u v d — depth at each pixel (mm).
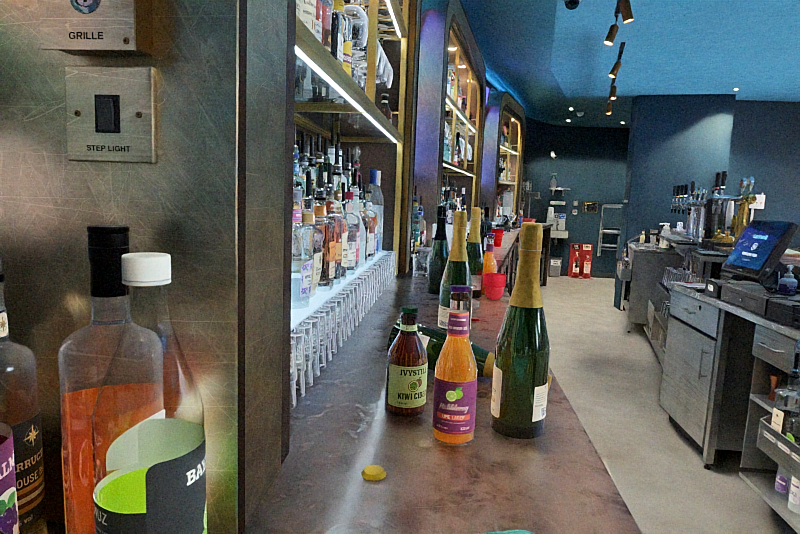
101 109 483
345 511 604
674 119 6614
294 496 630
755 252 2583
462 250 1342
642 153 6772
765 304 2397
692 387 3022
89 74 486
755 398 2409
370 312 1628
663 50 4734
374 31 1480
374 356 1189
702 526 2329
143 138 488
